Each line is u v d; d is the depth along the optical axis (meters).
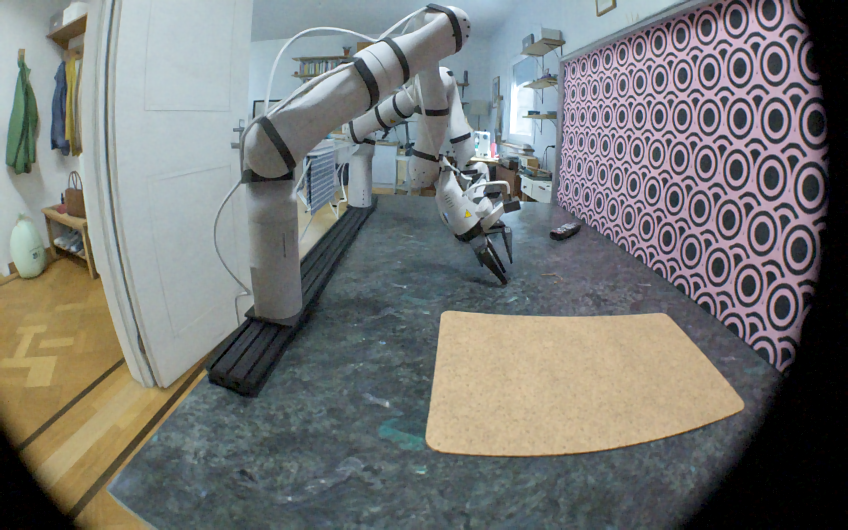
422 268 0.828
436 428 0.332
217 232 1.426
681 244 0.591
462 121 0.987
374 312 0.617
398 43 0.534
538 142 3.154
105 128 0.854
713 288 0.443
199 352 1.254
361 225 1.135
